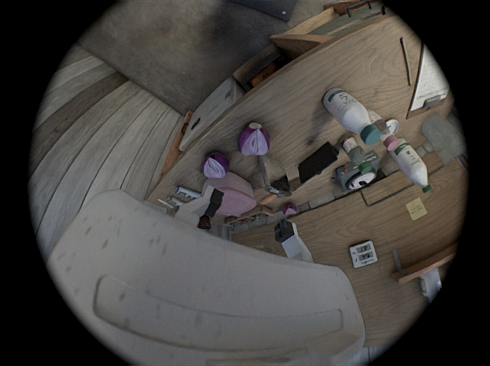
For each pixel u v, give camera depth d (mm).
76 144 361
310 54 175
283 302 55
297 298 60
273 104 256
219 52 719
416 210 313
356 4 161
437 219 235
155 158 743
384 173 473
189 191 484
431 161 304
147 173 666
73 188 319
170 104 990
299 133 321
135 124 687
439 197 249
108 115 537
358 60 164
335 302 66
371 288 319
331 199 615
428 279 157
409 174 284
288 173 458
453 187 206
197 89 928
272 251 682
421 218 288
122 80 656
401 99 209
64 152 304
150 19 427
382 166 467
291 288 64
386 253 343
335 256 477
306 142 346
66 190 289
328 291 72
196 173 420
